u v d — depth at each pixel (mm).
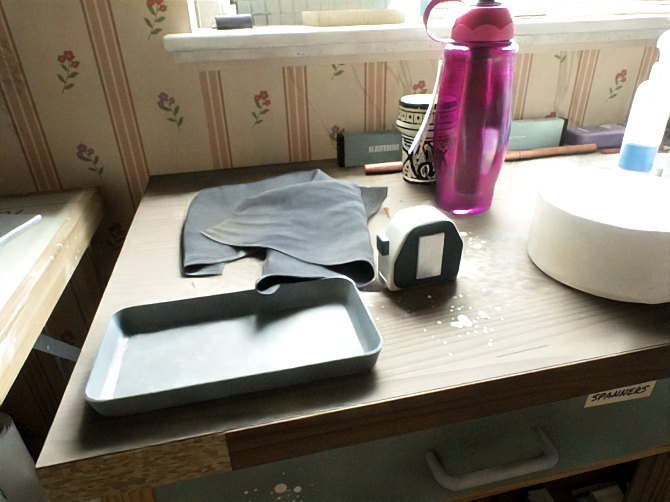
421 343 353
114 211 750
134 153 715
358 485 385
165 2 633
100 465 275
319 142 773
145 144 713
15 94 644
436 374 324
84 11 617
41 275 464
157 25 643
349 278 434
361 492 390
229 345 353
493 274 439
